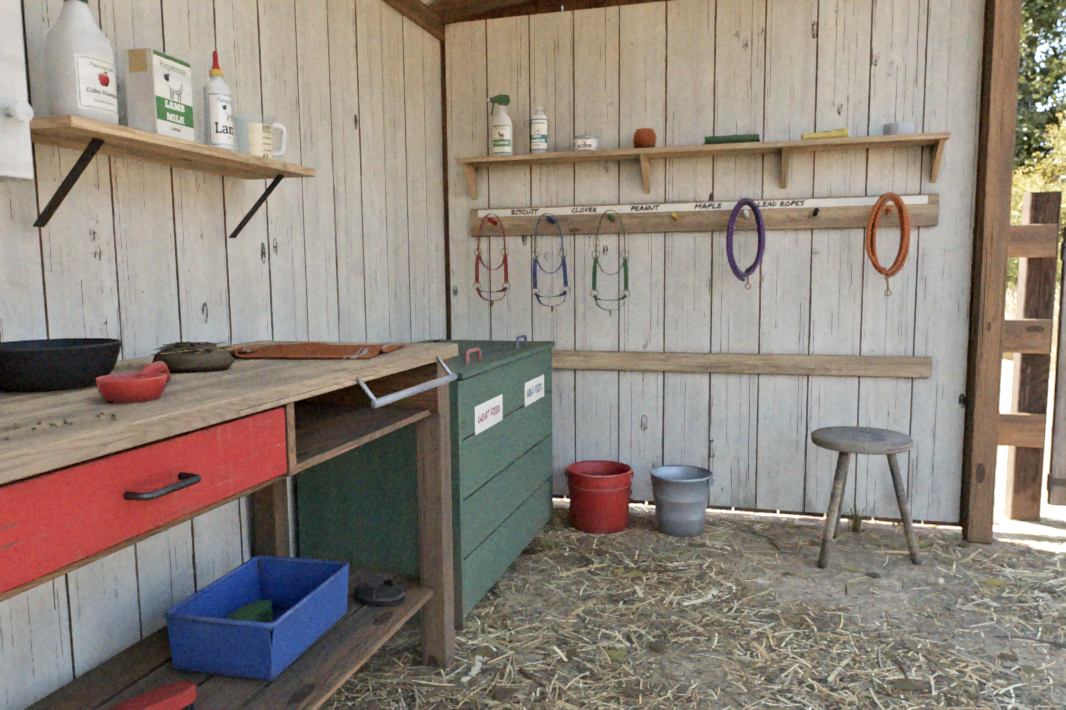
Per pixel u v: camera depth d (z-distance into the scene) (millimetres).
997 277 2930
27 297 1572
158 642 1815
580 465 3398
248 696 1578
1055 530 3187
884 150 3069
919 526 3253
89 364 1322
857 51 3058
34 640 1604
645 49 3273
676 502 3116
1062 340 3203
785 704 1935
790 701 1948
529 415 2963
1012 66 2844
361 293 2873
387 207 3057
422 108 3343
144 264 1867
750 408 3313
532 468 3019
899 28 3009
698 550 3002
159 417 1065
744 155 3212
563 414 3539
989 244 2925
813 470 3271
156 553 1924
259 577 2197
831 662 2139
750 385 3303
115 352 1378
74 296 1679
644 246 3361
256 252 2276
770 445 3308
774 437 3300
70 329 1671
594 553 2975
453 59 3503
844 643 2246
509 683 2047
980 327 2963
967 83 2967
